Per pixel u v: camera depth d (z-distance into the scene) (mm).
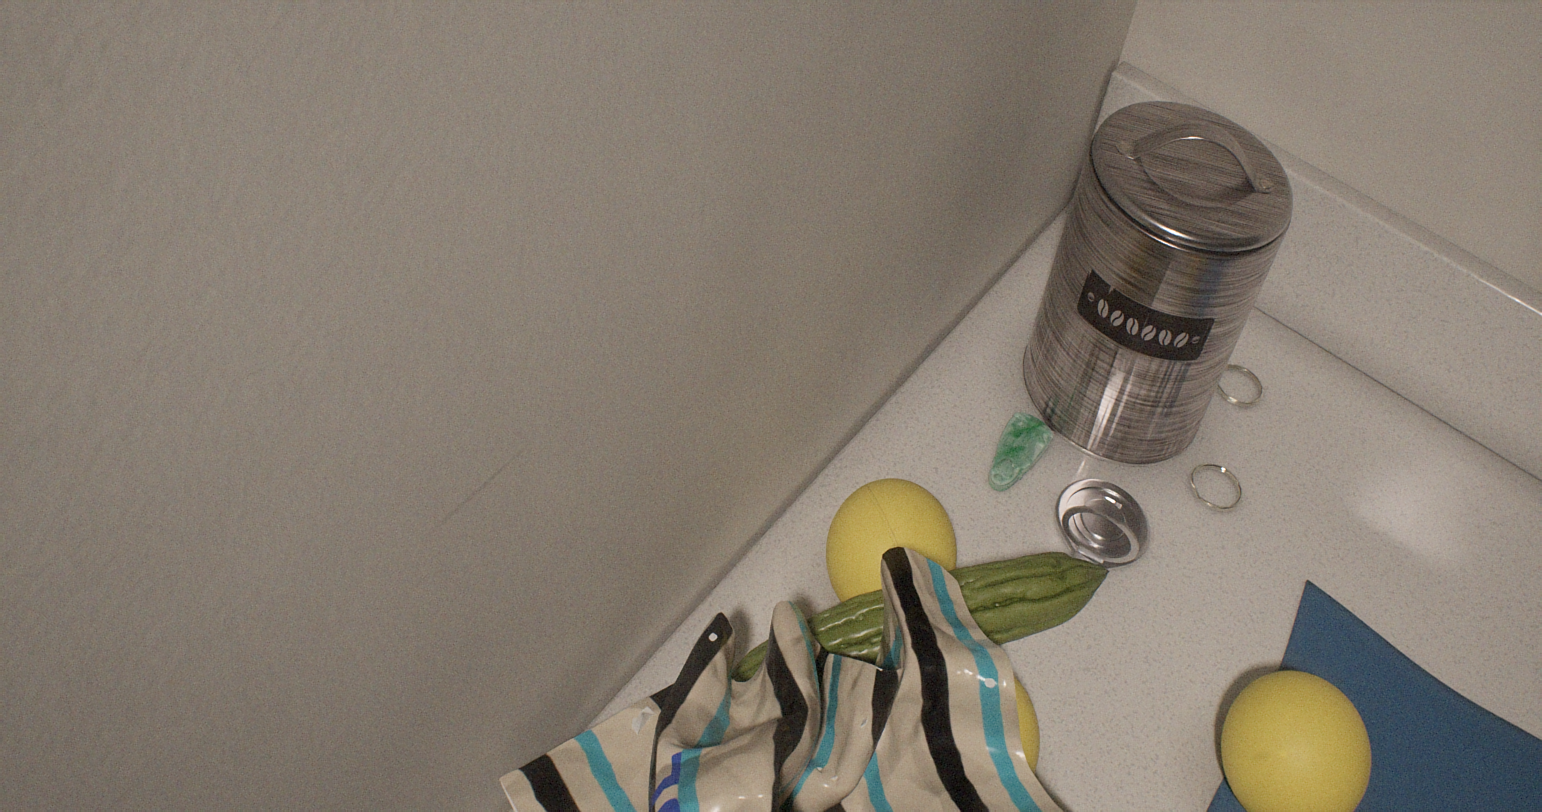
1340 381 818
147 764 363
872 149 585
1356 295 803
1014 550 703
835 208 581
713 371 554
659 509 573
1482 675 689
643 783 552
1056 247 866
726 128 468
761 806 470
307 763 431
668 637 644
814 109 519
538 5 353
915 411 758
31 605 302
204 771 387
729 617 654
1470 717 670
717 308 529
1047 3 688
